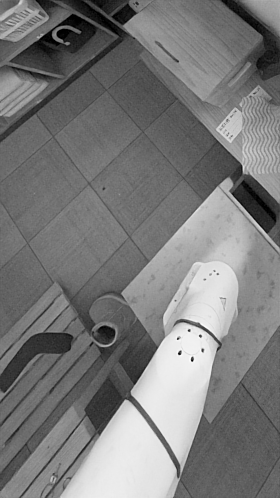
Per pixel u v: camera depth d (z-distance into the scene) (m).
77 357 1.167
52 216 1.387
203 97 0.605
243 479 1.070
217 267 0.637
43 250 1.335
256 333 0.610
